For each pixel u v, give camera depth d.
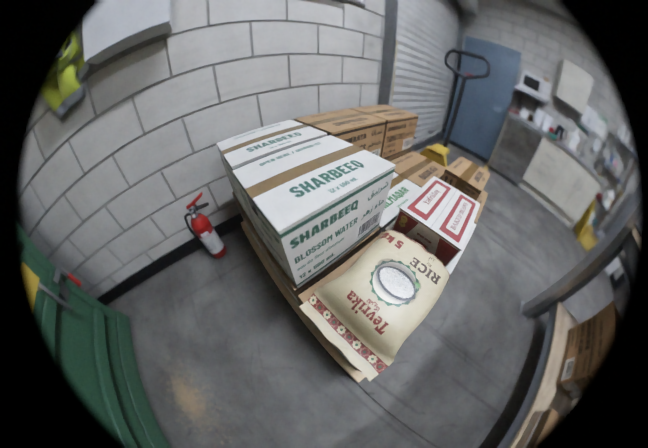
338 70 0.972
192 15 0.322
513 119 1.358
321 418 0.426
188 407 0.343
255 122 0.870
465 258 0.982
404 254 0.471
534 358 0.378
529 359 0.392
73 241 0.317
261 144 0.591
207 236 0.848
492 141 1.849
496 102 1.525
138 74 0.333
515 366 0.407
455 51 0.746
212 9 0.355
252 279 0.908
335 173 0.447
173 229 0.838
